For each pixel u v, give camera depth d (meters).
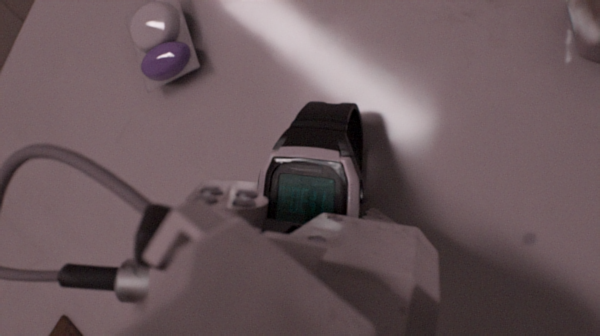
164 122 0.244
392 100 0.198
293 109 0.215
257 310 0.057
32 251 0.285
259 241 0.073
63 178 0.273
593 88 0.170
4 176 0.101
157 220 0.082
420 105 0.194
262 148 0.222
